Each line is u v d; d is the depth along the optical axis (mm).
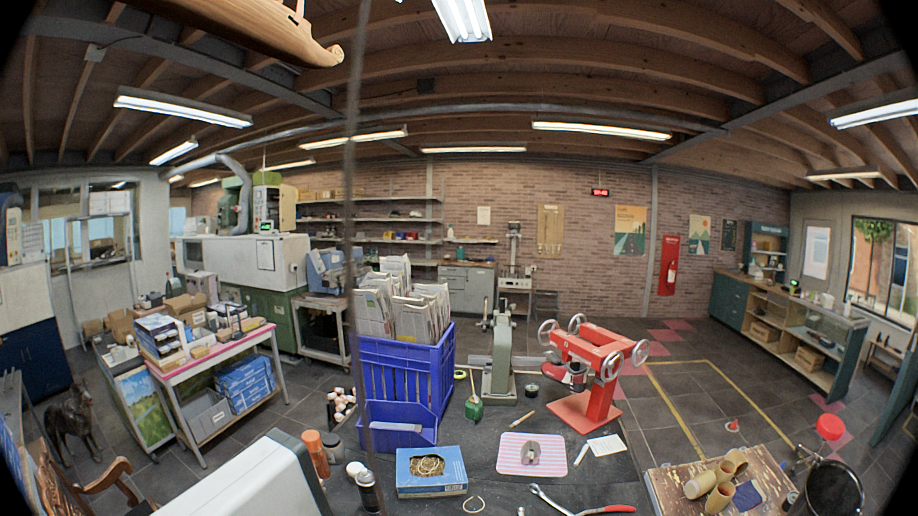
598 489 754
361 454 954
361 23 173
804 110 1091
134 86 1082
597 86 2101
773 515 298
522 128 3413
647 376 2778
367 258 5355
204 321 1909
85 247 1978
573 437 1057
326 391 2572
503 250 5140
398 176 5347
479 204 5113
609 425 1099
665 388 2480
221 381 1685
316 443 769
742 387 2103
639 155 4157
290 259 2951
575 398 1328
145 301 1606
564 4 1042
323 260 3076
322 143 3452
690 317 4510
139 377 1098
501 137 4049
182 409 1377
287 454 450
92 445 688
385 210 5492
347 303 210
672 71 1440
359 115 2489
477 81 2313
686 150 3448
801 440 981
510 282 4656
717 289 4128
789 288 2364
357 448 985
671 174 4289
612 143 3716
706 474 586
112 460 741
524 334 4209
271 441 473
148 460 996
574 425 1120
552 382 1519
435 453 915
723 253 4212
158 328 1143
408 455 897
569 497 743
